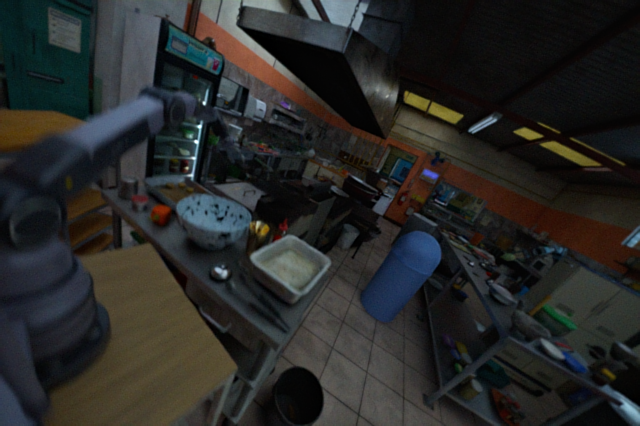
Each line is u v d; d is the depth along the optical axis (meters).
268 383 1.228
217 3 2.134
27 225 0.233
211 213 0.953
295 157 4.247
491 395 1.513
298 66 1.814
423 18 2.096
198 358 0.470
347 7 2.544
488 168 4.864
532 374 1.924
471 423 1.460
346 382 1.421
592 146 2.592
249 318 0.631
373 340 1.866
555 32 1.470
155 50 1.459
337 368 1.491
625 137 2.066
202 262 0.755
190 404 0.390
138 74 1.600
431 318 2.164
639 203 2.708
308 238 1.811
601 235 3.053
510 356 1.988
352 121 3.878
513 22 1.581
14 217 0.217
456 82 3.021
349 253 3.255
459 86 3.079
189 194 1.146
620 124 1.868
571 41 1.453
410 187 5.693
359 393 1.383
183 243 0.800
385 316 2.107
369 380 1.498
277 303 0.728
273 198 1.233
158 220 0.821
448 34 2.147
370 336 1.896
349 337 1.793
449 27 2.030
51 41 1.487
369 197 3.048
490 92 2.781
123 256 0.624
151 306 0.529
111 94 1.746
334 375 1.435
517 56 1.916
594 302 1.607
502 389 1.610
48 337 0.289
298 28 1.038
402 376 1.633
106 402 0.337
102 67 1.692
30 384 0.166
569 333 1.728
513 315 1.220
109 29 1.541
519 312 1.251
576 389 2.009
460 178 5.157
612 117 1.910
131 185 0.865
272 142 4.283
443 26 2.054
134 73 1.619
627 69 1.392
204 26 2.117
